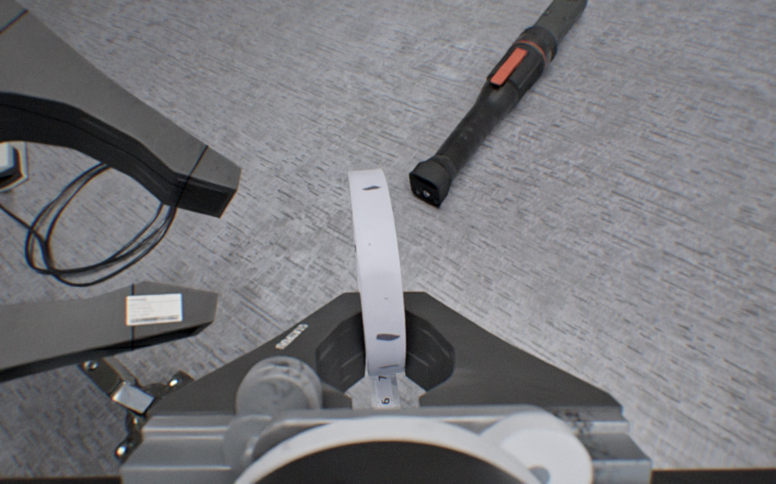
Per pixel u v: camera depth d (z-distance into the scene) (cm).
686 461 22.0
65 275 34.5
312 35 44.8
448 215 31.5
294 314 29.6
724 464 21.7
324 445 5.3
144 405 27.4
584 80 35.7
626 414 23.4
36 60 11.6
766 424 22.2
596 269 27.7
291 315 29.6
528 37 33.9
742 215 27.8
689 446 22.3
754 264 26.2
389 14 44.4
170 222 35.2
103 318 10.4
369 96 39.0
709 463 21.8
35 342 9.5
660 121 32.5
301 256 31.8
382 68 40.5
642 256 27.6
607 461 7.2
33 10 57.7
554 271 28.1
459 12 42.7
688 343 24.7
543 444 5.8
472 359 10.4
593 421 8.0
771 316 24.6
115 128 12.2
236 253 32.9
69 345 9.8
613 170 31.0
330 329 12.4
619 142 32.1
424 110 37.0
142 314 10.9
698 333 24.8
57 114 12.0
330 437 5.4
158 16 51.7
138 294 11.0
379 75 40.1
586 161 31.8
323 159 36.1
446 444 5.3
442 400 8.6
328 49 43.3
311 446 5.3
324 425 5.7
